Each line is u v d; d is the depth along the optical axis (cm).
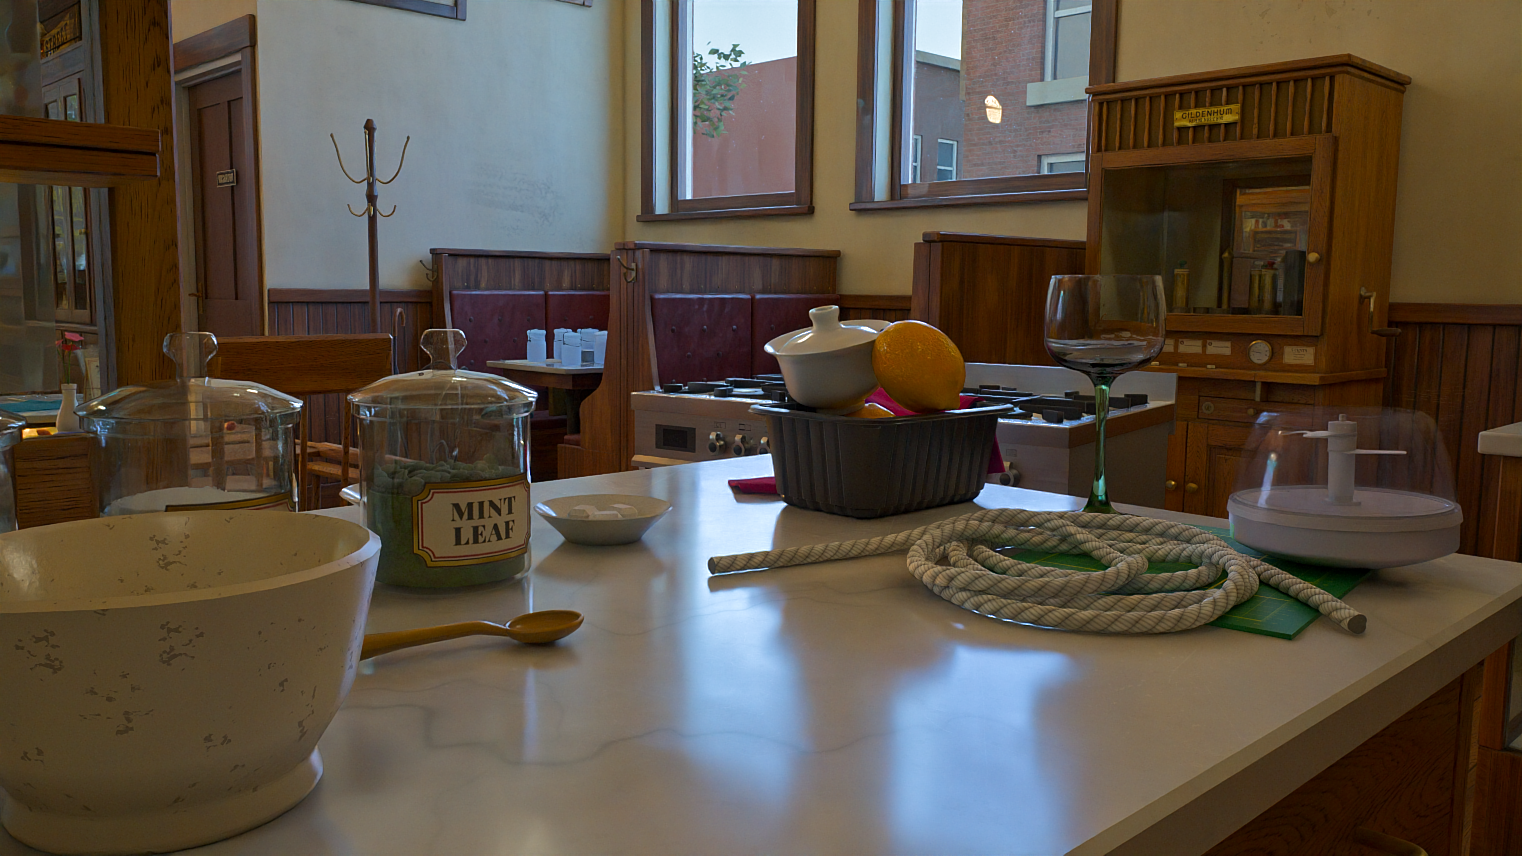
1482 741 165.4
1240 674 51.1
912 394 84.7
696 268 465.5
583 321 600.9
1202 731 44.4
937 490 88.0
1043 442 207.3
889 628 57.4
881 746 42.6
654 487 97.1
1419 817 68.7
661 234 608.8
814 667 51.4
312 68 508.0
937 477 87.8
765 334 486.4
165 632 31.6
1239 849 51.1
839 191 520.4
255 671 33.4
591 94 608.1
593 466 471.0
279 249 505.1
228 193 545.8
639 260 441.3
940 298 344.1
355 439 535.9
